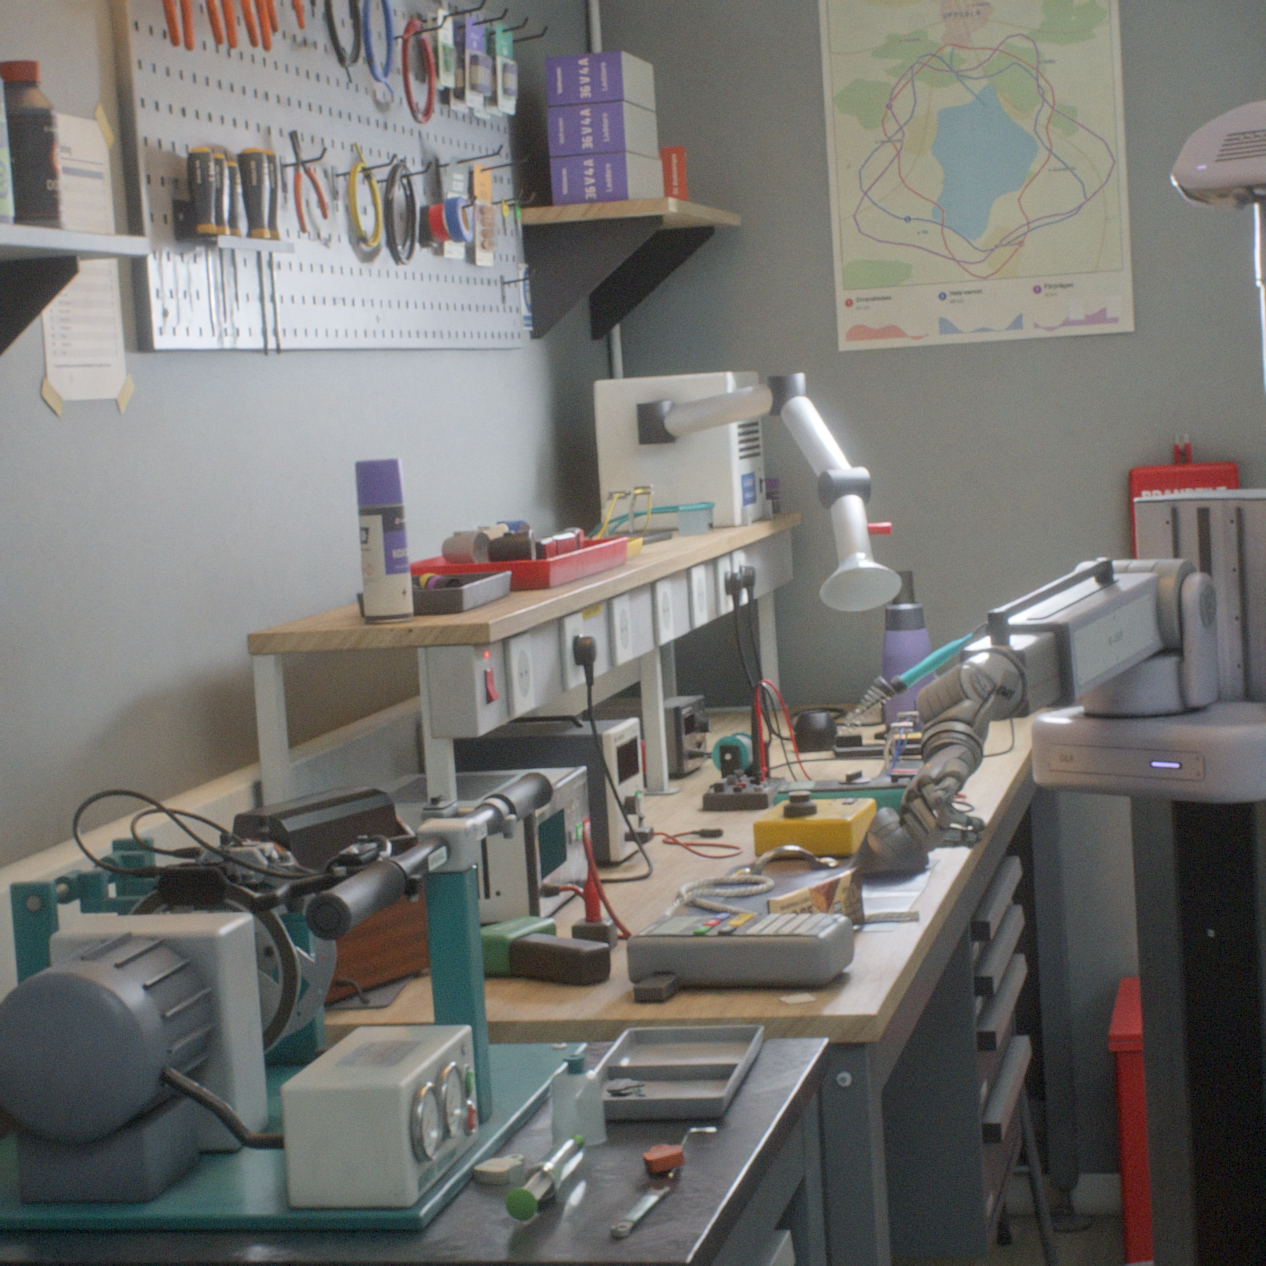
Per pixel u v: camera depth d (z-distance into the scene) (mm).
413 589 3119
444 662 2960
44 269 2456
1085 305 4836
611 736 3407
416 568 3396
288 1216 1998
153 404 2945
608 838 3420
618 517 4356
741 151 4935
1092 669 3275
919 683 4417
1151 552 3694
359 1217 1987
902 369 4912
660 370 5000
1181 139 4780
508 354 4336
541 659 3224
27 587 2628
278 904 2015
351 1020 2671
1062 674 3211
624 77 4351
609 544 3644
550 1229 1964
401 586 3009
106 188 2848
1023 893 4954
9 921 2433
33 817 2619
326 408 3486
